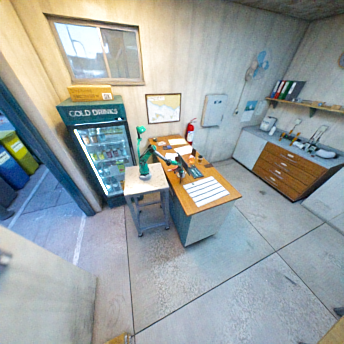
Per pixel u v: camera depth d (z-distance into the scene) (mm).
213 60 1851
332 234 1895
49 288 801
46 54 1269
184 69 1787
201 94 2098
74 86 1239
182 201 1159
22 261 676
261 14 1719
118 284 1397
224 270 1518
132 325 1175
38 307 705
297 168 2097
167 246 1712
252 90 2410
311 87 2156
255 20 1736
